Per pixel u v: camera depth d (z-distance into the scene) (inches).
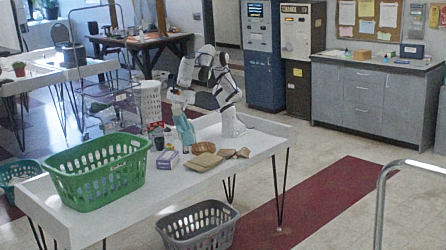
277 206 142.59
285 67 249.09
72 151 111.36
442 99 183.13
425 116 188.16
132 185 109.66
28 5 426.92
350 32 221.16
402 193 163.94
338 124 218.79
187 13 305.63
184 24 311.21
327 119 222.66
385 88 195.57
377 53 205.79
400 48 199.98
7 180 188.68
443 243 135.35
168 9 319.06
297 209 158.91
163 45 293.65
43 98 314.94
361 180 175.11
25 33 379.83
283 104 254.84
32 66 243.06
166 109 273.37
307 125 233.05
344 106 213.36
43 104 301.24
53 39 403.00
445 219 146.84
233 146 132.07
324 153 200.24
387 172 43.71
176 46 316.98
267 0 230.50
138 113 252.99
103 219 99.47
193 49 312.00
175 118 110.99
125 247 144.80
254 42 245.38
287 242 141.43
